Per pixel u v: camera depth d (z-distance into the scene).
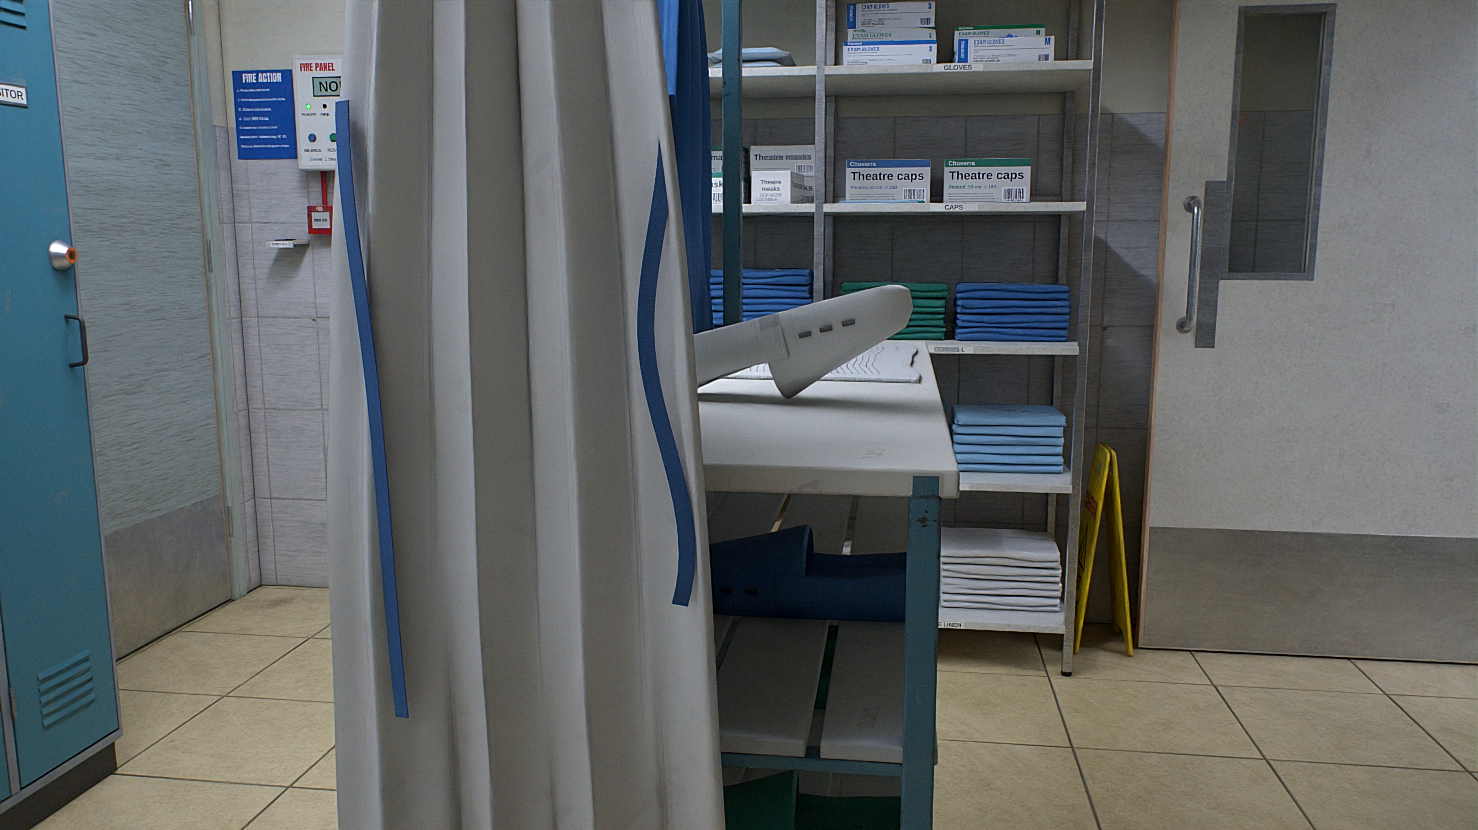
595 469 0.811
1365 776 2.396
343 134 0.790
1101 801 2.291
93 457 2.309
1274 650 3.080
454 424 0.828
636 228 0.782
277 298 3.556
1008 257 3.218
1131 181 3.137
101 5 2.934
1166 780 2.379
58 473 2.211
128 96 3.043
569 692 0.847
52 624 2.204
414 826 0.882
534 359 0.814
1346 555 3.012
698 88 1.653
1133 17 3.069
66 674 2.242
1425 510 2.966
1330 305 2.917
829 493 0.837
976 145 3.180
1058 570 3.010
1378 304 2.900
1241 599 3.070
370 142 0.791
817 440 0.942
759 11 3.206
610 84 0.771
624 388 0.813
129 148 3.052
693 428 0.781
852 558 1.221
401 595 0.852
